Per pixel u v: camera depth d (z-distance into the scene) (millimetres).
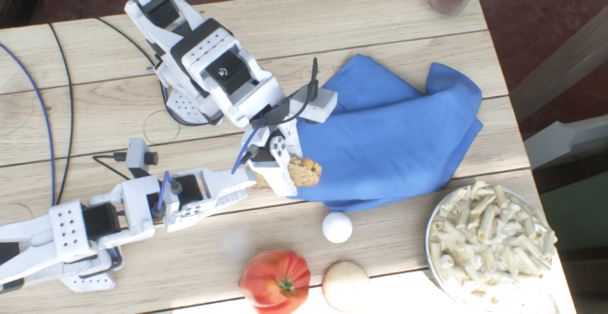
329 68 726
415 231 649
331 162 666
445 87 675
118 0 1669
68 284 610
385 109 677
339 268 623
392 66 728
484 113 704
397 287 626
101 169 674
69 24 747
